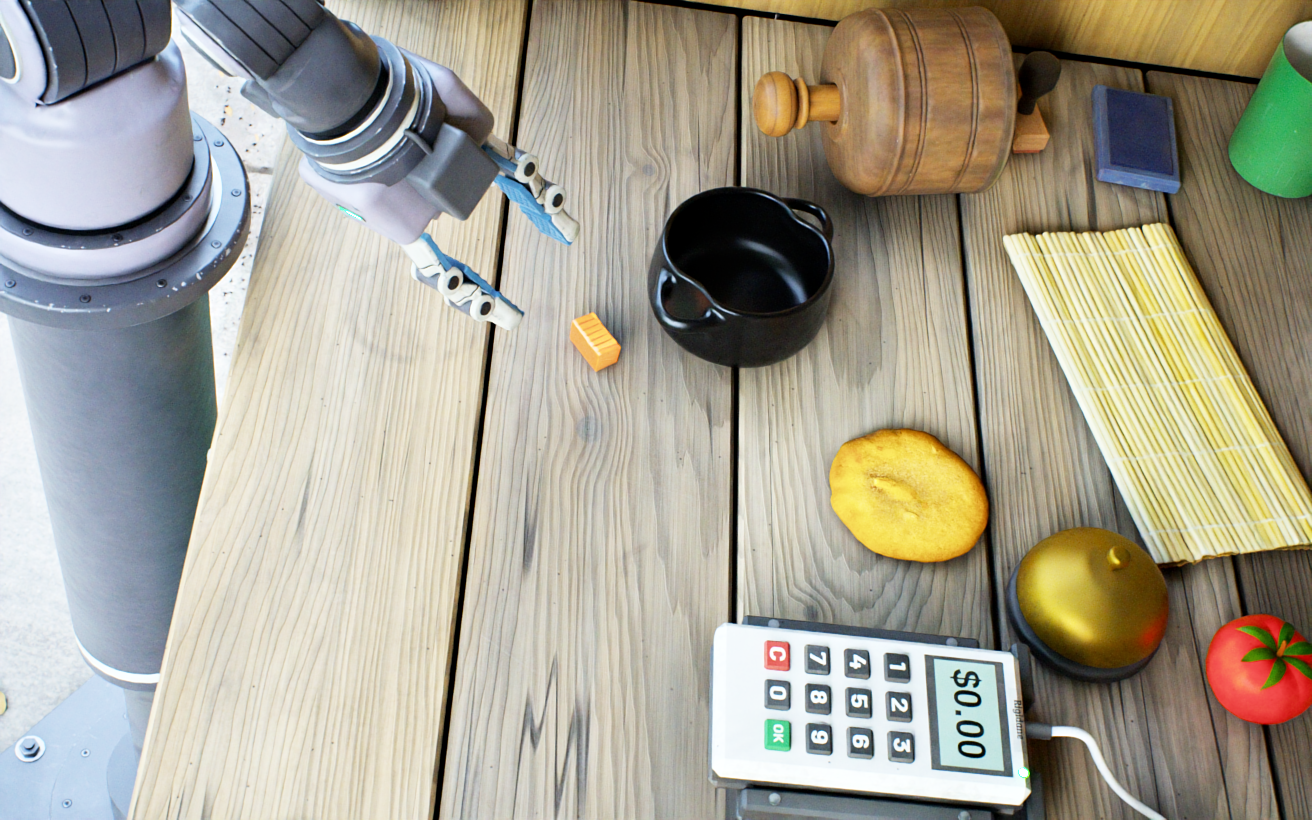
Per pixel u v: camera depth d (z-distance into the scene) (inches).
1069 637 37.30
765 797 33.42
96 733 65.49
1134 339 43.80
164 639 51.36
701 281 42.89
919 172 43.41
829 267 41.06
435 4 47.71
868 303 43.59
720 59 48.06
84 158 36.24
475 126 33.95
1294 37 46.84
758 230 43.30
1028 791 33.79
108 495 45.37
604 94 46.63
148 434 43.77
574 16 48.24
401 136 32.35
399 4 47.51
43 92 35.22
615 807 34.90
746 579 38.40
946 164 43.36
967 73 42.67
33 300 38.03
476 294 36.86
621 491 39.32
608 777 35.25
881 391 42.02
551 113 45.94
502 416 40.06
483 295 36.99
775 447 40.60
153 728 34.48
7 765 66.92
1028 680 35.74
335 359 40.31
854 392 41.88
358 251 42.27
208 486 37.87
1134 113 48.34
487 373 49.75
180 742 34.39
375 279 41.84
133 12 34.99
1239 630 37.53
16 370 79.66
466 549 46.29
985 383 42.65
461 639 36.67
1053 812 36.19
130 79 36.37
